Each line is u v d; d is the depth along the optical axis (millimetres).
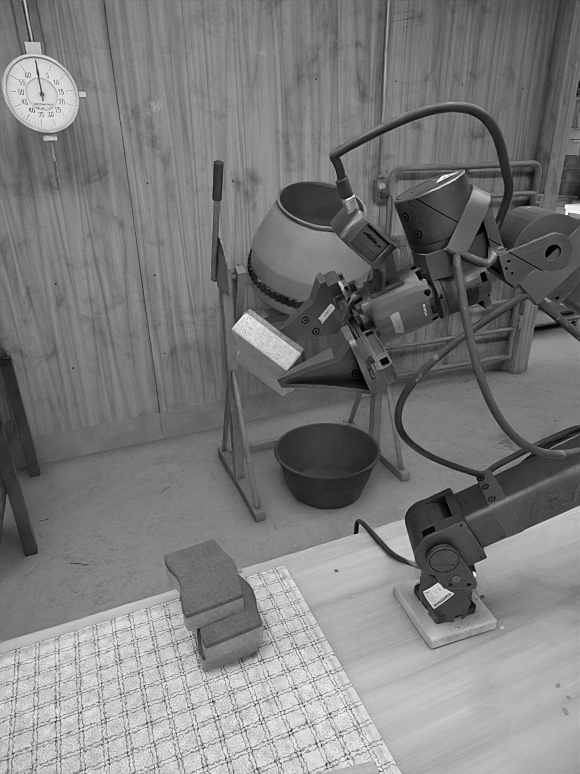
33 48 1598
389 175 2570
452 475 2380
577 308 468
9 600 1764
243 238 2488
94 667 586
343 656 599
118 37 2011
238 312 2085
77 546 1997
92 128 2089
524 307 3215
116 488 2332
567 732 518
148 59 2074
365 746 504
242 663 587
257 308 2650
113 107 2090
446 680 570
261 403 2867
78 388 2455
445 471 2409
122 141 2146
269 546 1980
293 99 2340
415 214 439
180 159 2255
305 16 2232
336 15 2278
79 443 2556
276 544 1989
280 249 1845
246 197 2422
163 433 2709
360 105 2464
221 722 528
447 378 3324
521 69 2714
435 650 604
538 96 2813
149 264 2368
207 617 565
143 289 2400
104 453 2600
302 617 643
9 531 2082
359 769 482
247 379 2780
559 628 628
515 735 516
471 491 594
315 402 3003
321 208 2111
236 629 564
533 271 442
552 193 2968
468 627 613
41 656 600
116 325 2414
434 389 3207
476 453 2544
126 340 2457
